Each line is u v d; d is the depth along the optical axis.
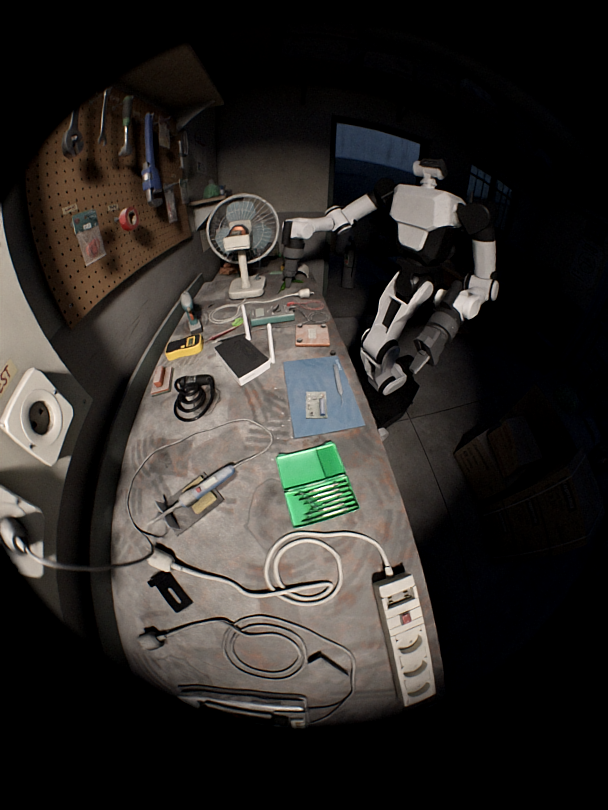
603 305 0.968
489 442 0.948
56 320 0.177
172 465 0.333
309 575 0.224
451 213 0.467
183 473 0.326
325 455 0.375
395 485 0.332
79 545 0.119
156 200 0.360
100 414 0.299
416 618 0.134
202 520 0.271
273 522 0.285
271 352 0.508
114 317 0.361
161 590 0.157
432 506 0.968
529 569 0.452
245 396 0.466
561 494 0.367
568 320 1.295
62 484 0.110
